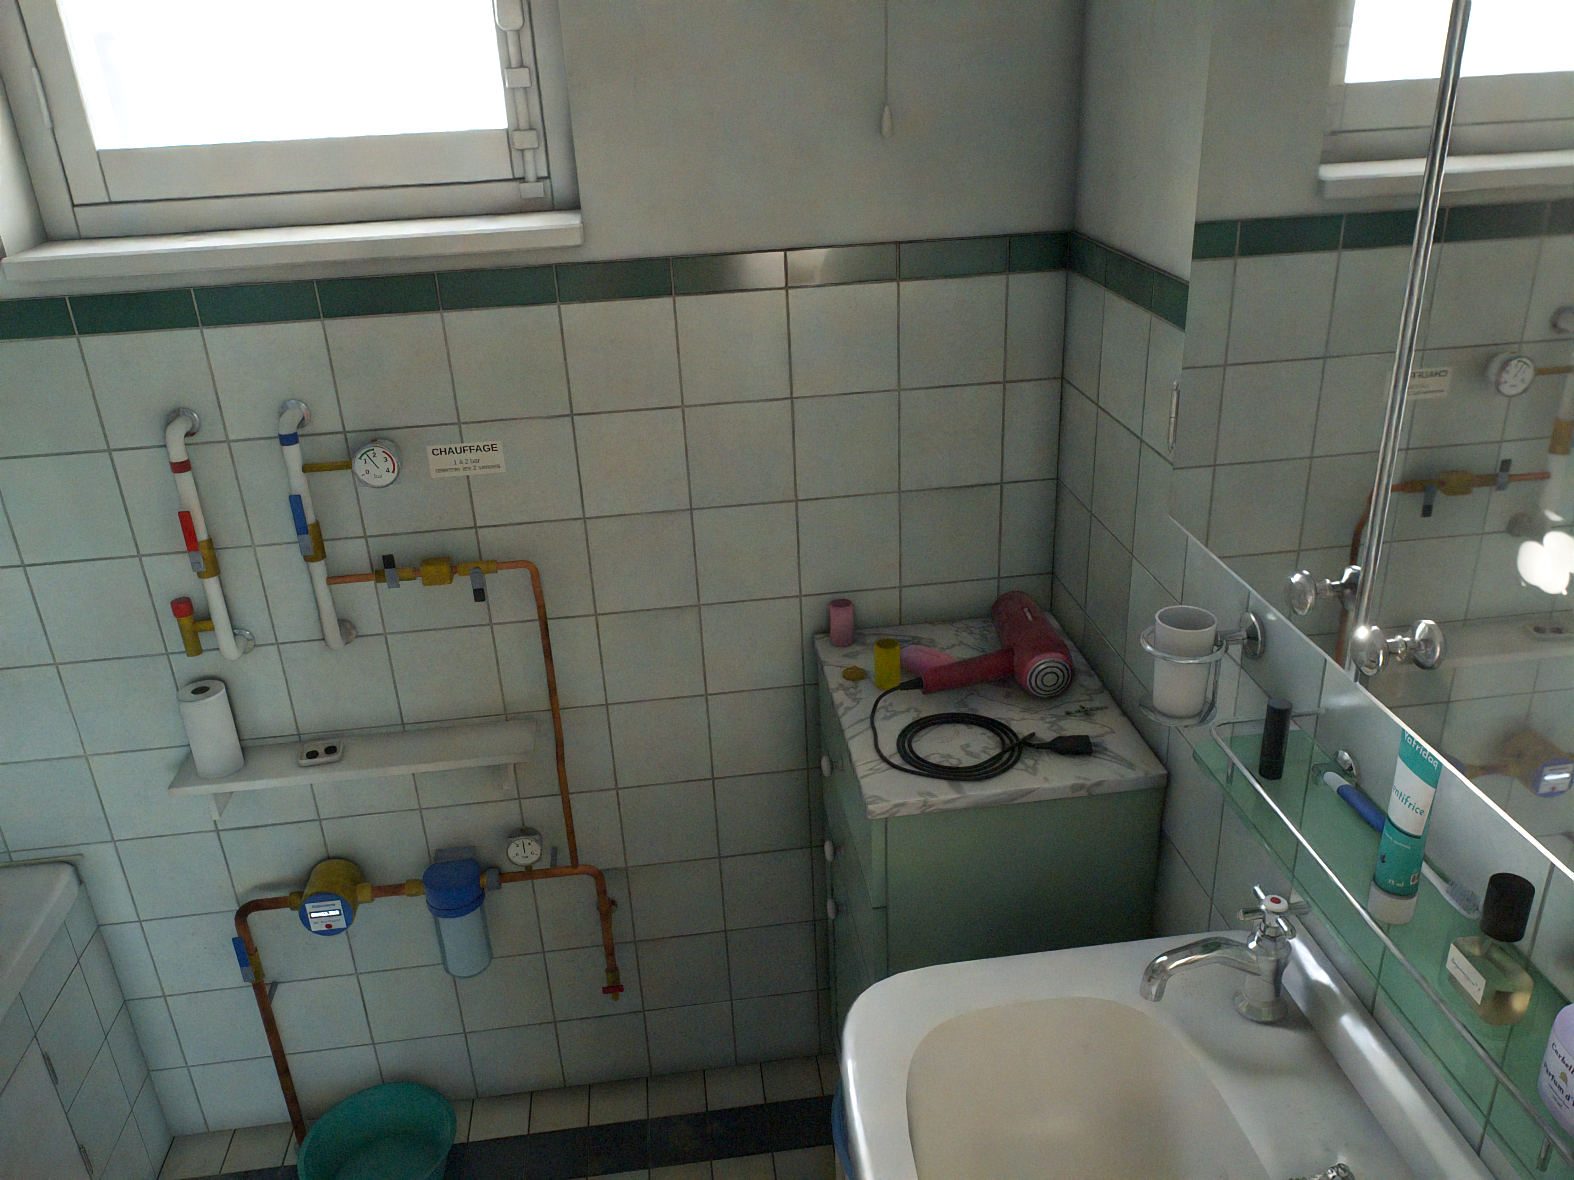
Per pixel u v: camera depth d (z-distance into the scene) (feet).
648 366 5.500
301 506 5.293
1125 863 5.073
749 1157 6.654
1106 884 5.106
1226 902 4.491
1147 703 4.182
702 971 6.922
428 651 5.929
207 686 5.716
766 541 5.911
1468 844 3.053
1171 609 4.106
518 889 6.549
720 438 5.675
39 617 5.629
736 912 6.785
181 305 5.156
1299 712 3.644
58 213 5.338
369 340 5.307
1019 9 5.109
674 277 5.356
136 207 5.366
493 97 5.409
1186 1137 3.726
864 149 5.260
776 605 6.056
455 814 6.314
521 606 5.893
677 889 6.674
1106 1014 3.903
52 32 5.062
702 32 4.999
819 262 5.405
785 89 5.125
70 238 5.384
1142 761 4.960
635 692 6.156
